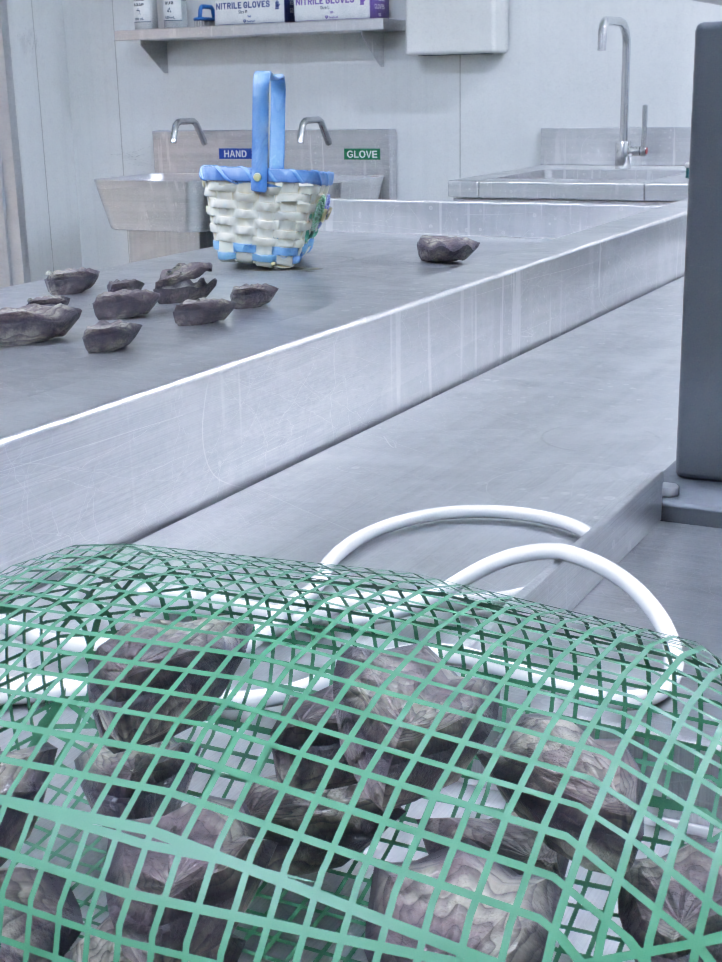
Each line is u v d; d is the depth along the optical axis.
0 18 4.162
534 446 0.834
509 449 0.828
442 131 3.913
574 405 0.938
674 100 3.591
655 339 1.173
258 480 0.784
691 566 0.610
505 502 0.723
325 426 0.849
